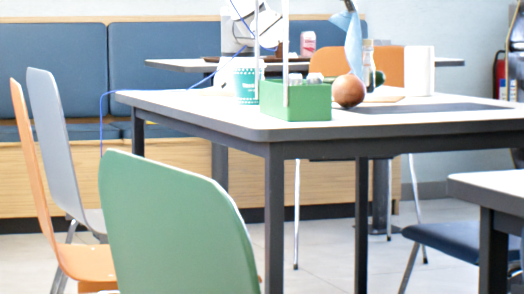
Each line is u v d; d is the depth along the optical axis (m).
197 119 2.803
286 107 2.568
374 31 6.507
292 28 6.353
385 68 4.890
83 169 5.721
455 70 6.609
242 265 1.073
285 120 2.577
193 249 1.177
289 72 5.571
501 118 2.557
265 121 2.585
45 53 6.072
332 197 5.983
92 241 5.513
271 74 5.552
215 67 5.164
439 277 4.630
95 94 6.108
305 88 2.566
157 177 1.234
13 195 5.649
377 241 5.408
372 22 6.505
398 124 2.501
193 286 1.194
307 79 2.604
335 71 4.874
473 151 6.630
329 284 4.573
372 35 6.505
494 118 2.556
